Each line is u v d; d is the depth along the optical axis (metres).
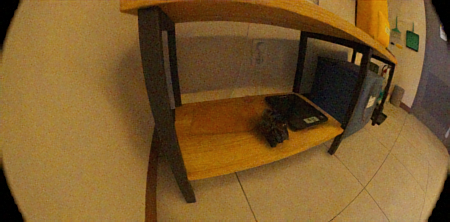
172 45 0.421
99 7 0.129
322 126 0.421
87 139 0.122
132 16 0.284
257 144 0.363
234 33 0.529
